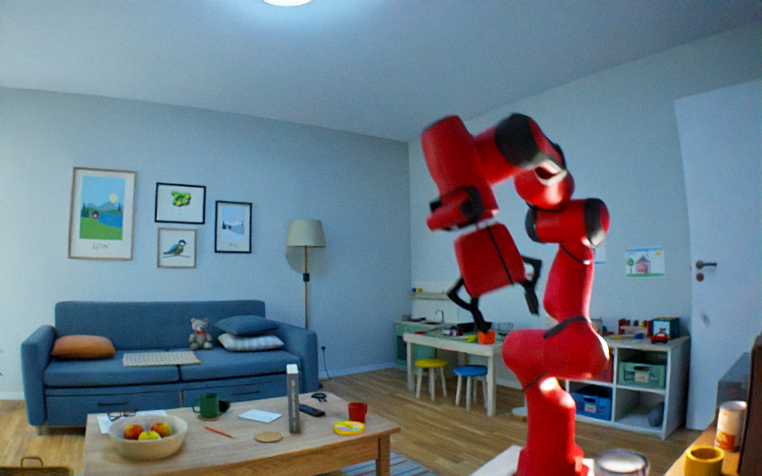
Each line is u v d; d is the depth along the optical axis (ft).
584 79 10.154
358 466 6.953
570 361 2.774
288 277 13.238
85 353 8.110
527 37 8.407
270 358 9.804
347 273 14.393
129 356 8.972
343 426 4.977
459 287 2.268
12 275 8.927
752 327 6.126
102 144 10.521
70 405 7.155
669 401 6.829
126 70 9.270
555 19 7.621
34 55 7.808
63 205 9.840
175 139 11.677
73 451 6.431
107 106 10.639
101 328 9.634
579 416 8.363
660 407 7.235
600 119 9.793
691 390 6.968
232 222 12.415
